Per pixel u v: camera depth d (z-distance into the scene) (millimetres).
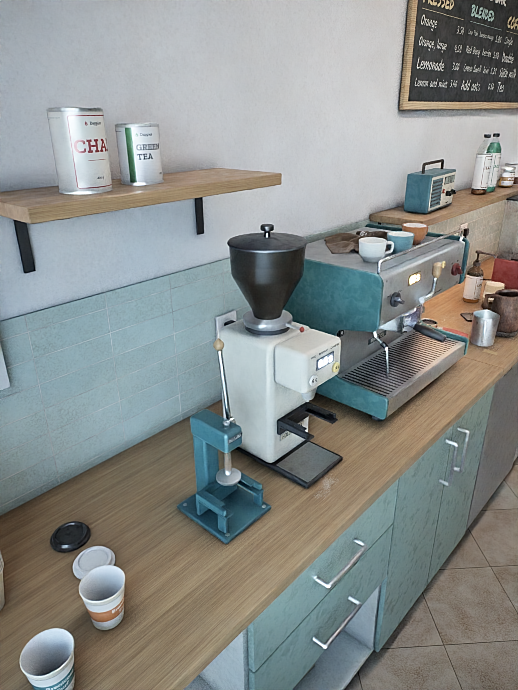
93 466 1383
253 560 1088
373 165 2014
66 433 1292
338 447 1450
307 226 1807
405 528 1597
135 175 1094
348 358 1680
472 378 1813
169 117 1277
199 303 1511
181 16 1227
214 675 1212
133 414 1438
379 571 1525
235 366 1321
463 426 1766
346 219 1976
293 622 1179
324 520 1192
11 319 1112
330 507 1231
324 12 1583
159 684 854
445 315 2370
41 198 941
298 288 1575
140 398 1441
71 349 1239
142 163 1085
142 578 1049
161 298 1401
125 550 1117
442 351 1803
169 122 1280
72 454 1322
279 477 1334
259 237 1219
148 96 1219
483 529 2378
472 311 2414
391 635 1903
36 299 1149
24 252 1092
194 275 1467
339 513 1213
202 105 1340
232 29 1346
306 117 1651
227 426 1111
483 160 2443
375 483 1309
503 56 2572
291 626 1177
